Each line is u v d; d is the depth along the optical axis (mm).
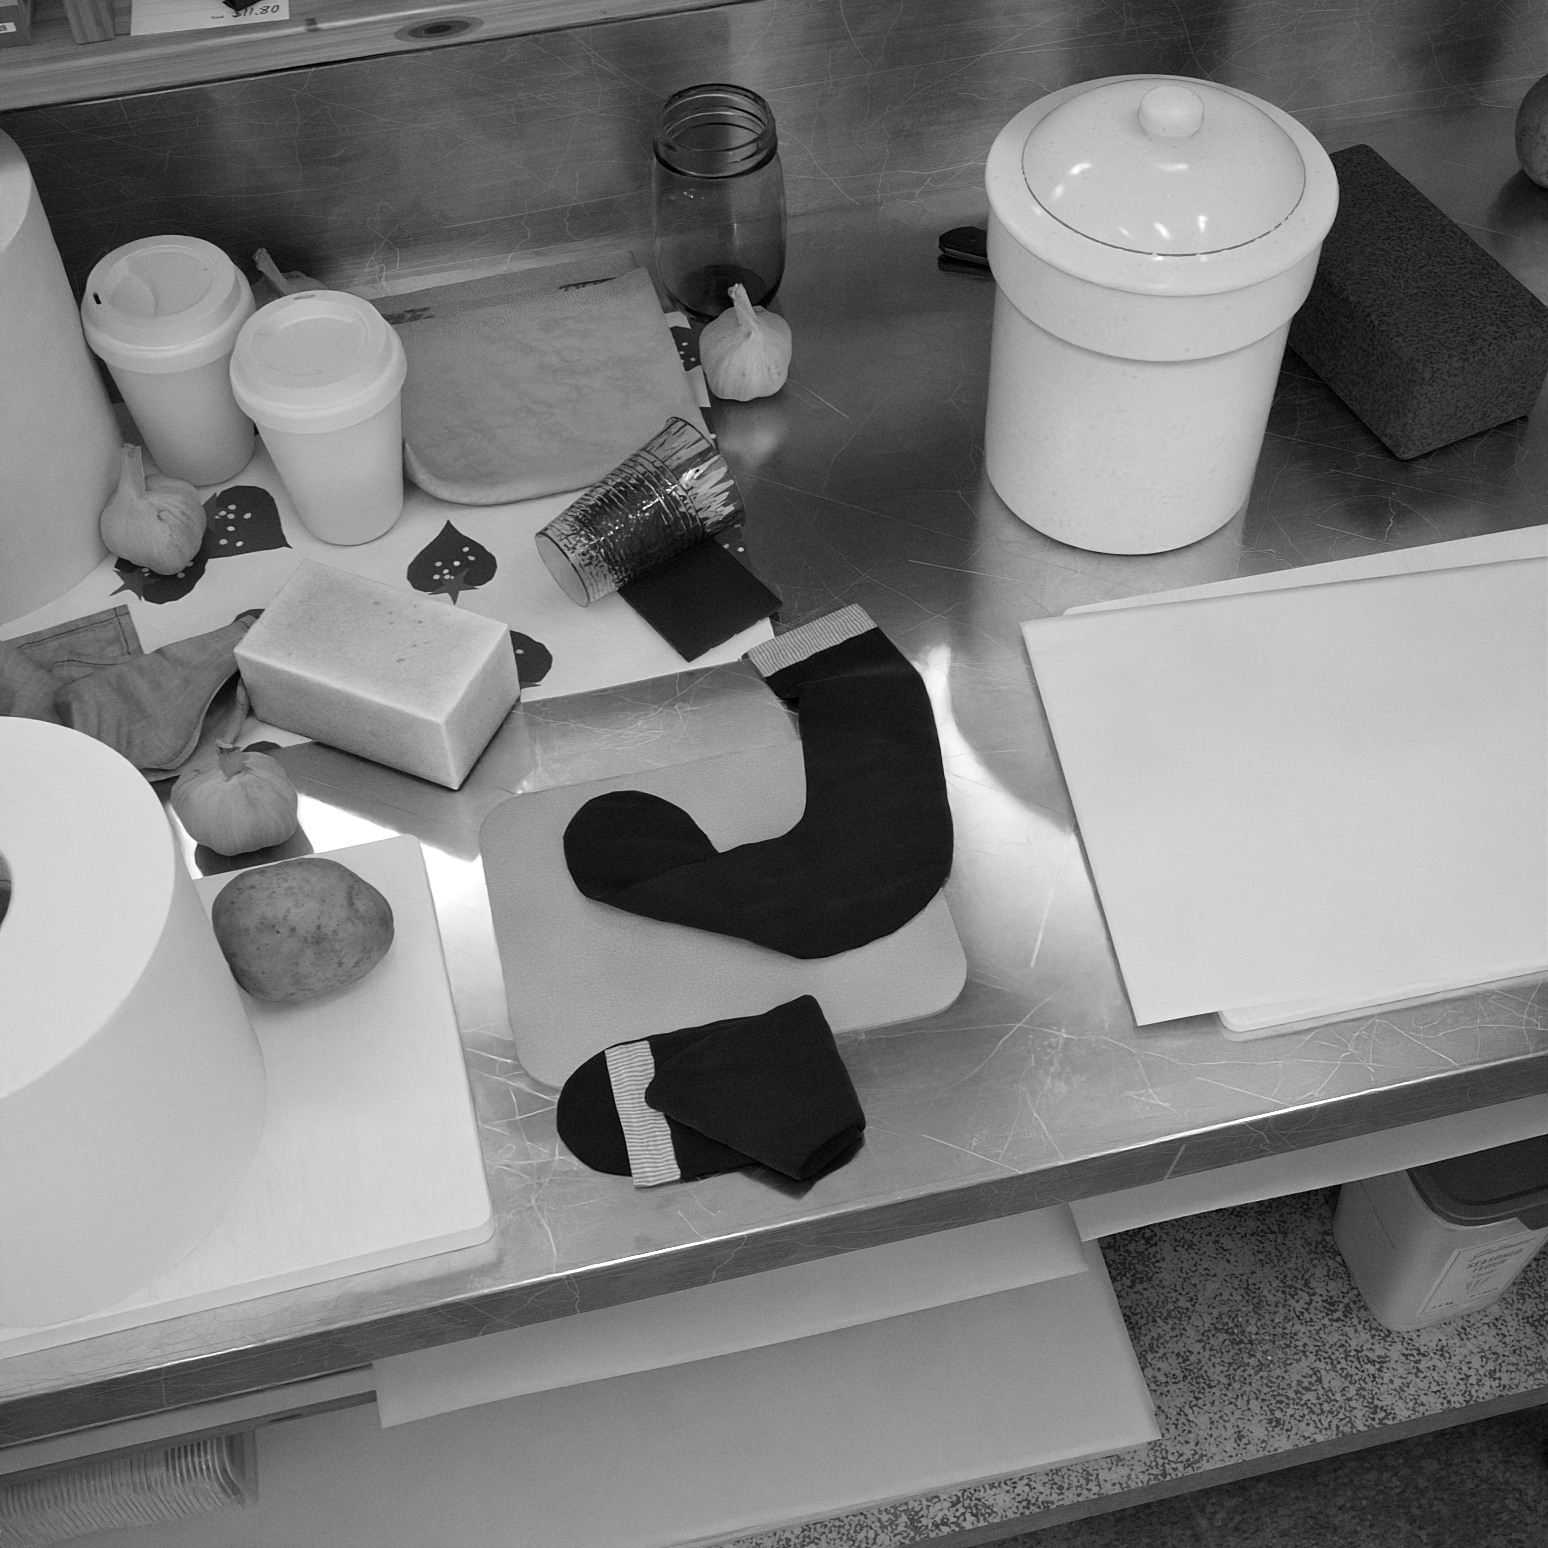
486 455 1205
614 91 1243
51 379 1076
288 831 1026
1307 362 1242
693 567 1144
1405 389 1162
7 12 984
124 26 1007
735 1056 953
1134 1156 941
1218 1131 941
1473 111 1399
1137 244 999
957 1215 946
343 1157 918
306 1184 910
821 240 1327
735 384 1211
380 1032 956
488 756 1077
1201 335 1019
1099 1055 963
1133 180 1005
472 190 1273
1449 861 1016
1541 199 1340
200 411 1141
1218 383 1058
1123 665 1096
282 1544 1394
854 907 1009
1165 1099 948
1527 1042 963
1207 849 1023
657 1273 920
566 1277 903
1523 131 1322
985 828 1043
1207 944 989
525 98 1233
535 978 991
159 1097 818
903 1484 1412
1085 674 1092
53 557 1130
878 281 1302
